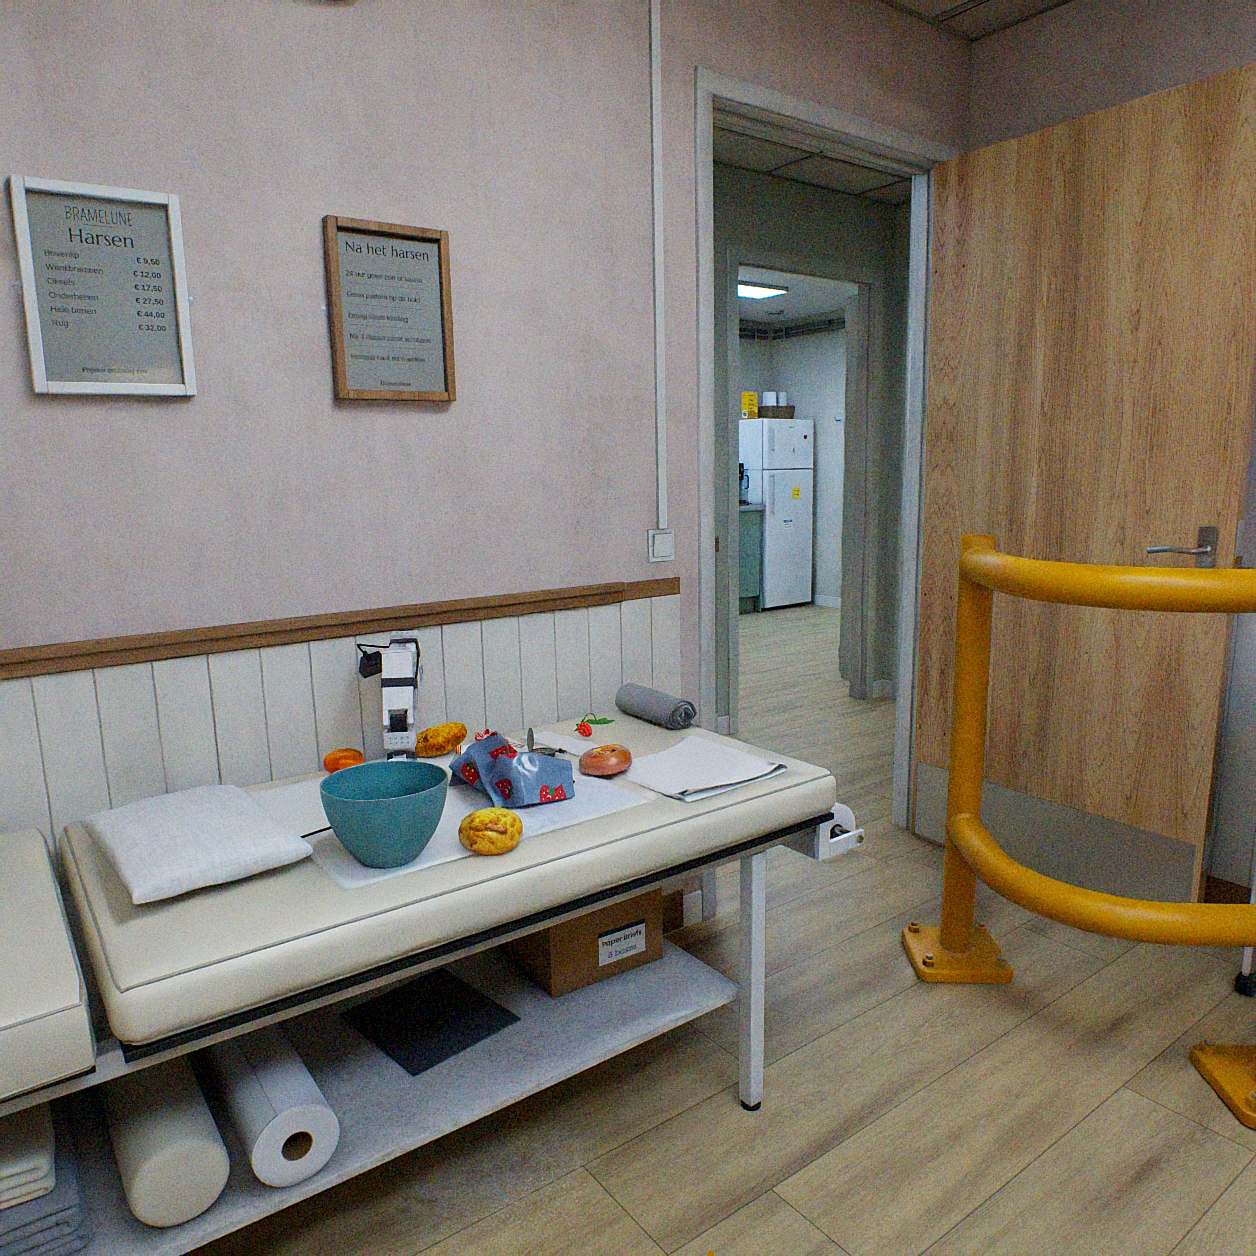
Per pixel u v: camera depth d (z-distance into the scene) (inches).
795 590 315.70
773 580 308.73
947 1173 63.47
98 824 53.81
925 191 109.30
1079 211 93.14
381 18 67.64
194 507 64.87
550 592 82.42
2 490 57.93
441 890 50.03
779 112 91.15
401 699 63.93
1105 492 94.68
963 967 87.46
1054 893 71.73
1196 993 84.10
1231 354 83.23
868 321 179.45
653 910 73.18
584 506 84.37
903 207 176.64
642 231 83.97
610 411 84.62
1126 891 97.82
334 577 71.56
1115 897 69.79
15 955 43.09
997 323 102.43
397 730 63.67
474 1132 68.59
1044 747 104.04
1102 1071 73.70
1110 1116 68.51
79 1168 52.17
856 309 196.00
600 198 80.88
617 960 71.90
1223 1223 58.22
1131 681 94.80
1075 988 85.61
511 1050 62.89
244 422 66.06
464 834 53.50
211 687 67.10
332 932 46.19
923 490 115.63
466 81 72.20
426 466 74.79
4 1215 44.58
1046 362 98.23
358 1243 58.54
